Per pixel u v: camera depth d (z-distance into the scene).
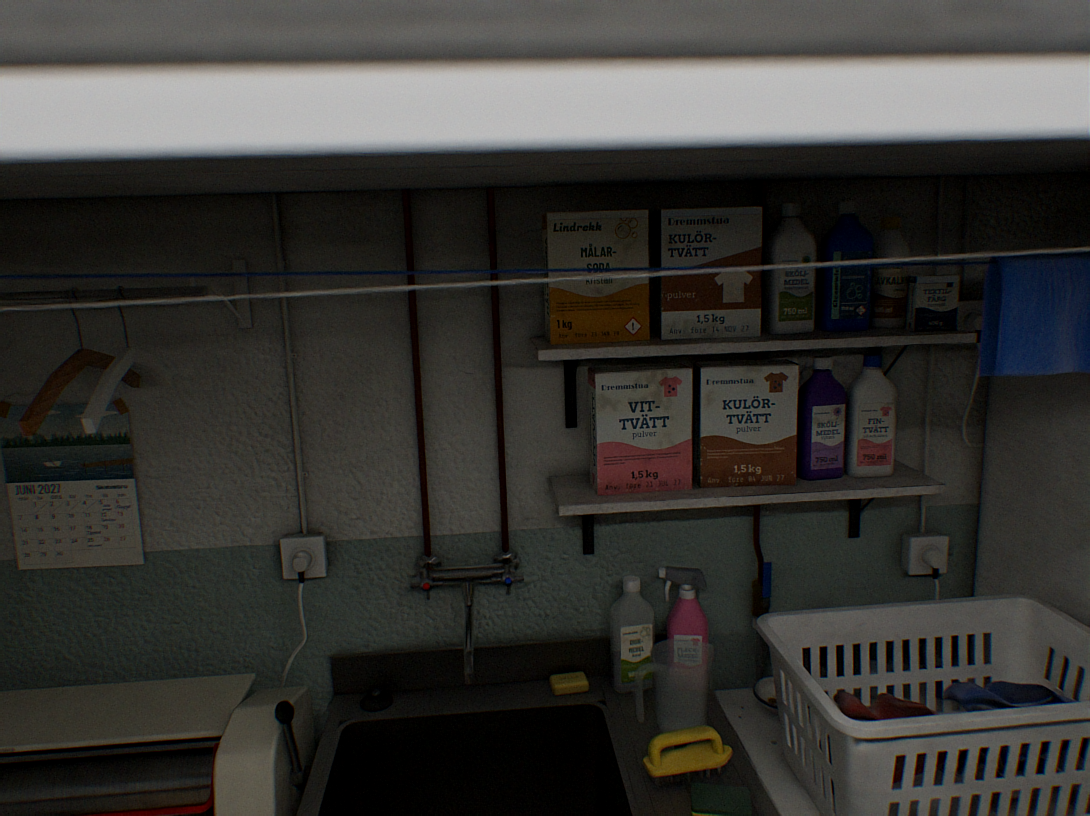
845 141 1.034
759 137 0.302
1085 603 1.457
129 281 1.532
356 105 0.277
